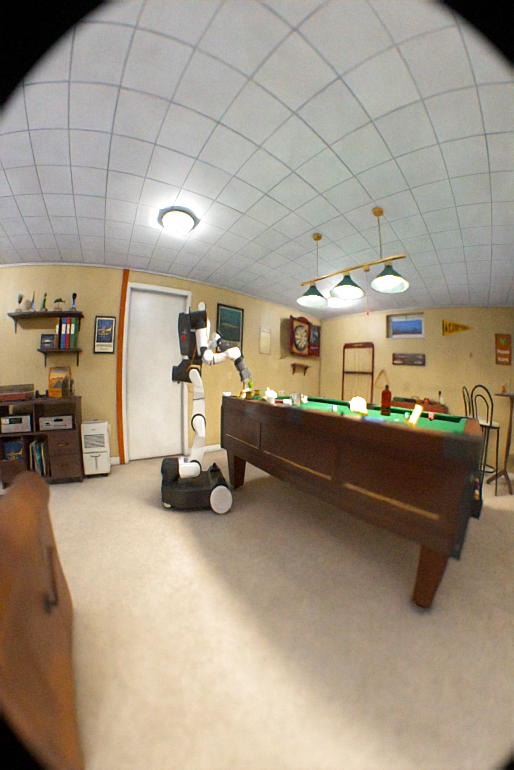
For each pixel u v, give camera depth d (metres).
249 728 0.492
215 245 2.329
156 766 0.288
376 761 0.330
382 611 0.974
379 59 0.437
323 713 0.541
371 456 1.119
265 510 2.064
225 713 0.535
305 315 4.910
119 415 2.673
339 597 1.113
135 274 2.620
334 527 1.809
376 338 4.199
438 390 3.283
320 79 0.623
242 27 0.376
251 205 1.692
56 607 0.503
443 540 0.801
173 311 3.143
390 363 3.996
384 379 4.114
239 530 1.736
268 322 4.254
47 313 1.739
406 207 1.400
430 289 2.698
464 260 1.754
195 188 1.430
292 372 4.778
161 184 1.311
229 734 0.462
